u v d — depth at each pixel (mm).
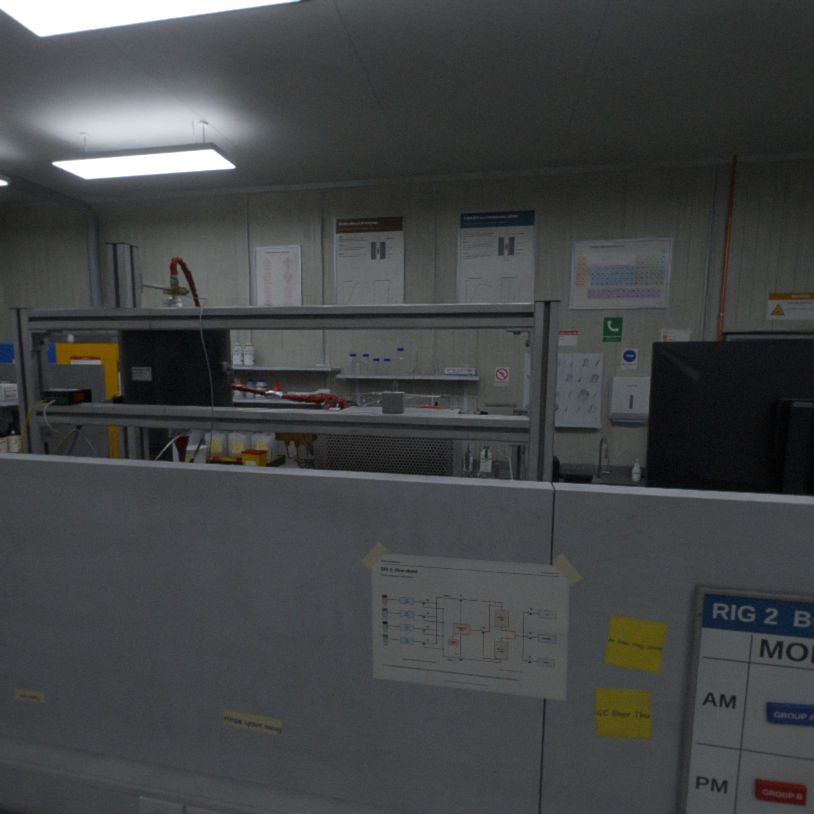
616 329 3814
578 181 3747
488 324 872
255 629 797
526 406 4000
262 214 4260
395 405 943
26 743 910
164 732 856
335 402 1275
